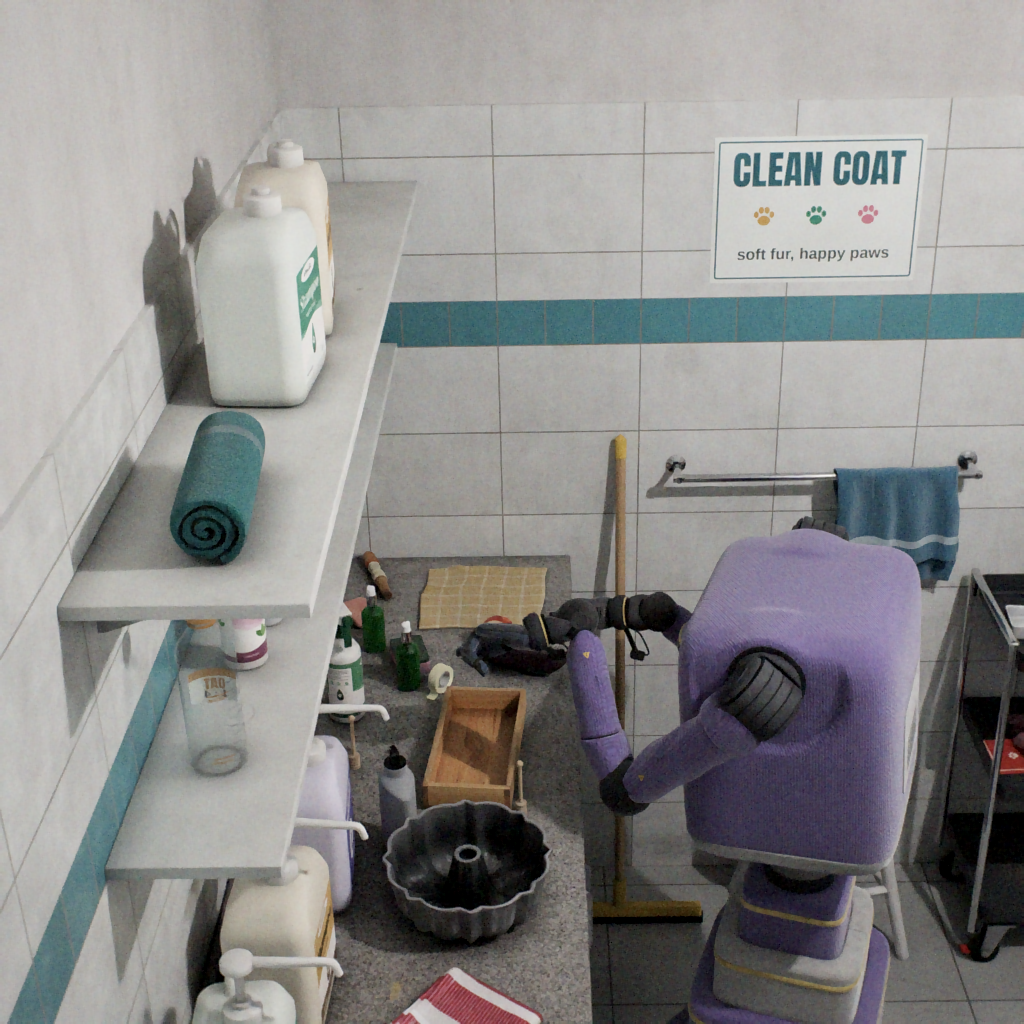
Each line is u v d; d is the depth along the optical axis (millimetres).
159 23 2065
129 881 1820
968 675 3590
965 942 3592
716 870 3834
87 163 1725
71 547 1614
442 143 3021
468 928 2289
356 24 2927
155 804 1817
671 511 3394
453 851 2499
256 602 1562
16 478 1477
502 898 2409
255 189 1959
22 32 1513
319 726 2857
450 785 2605
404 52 2951
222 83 2474
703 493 3373
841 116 2996
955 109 2990
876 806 2430
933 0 2906
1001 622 3202
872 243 3112
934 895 3738
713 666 2418
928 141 3018
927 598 3495
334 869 2354
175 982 2037
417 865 2463
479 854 2373
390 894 2440
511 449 3325
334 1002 2234
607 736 2518
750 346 3215
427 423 3297
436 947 2332
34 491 1499
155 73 2039
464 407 3280
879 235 3104
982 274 3143
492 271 3141
